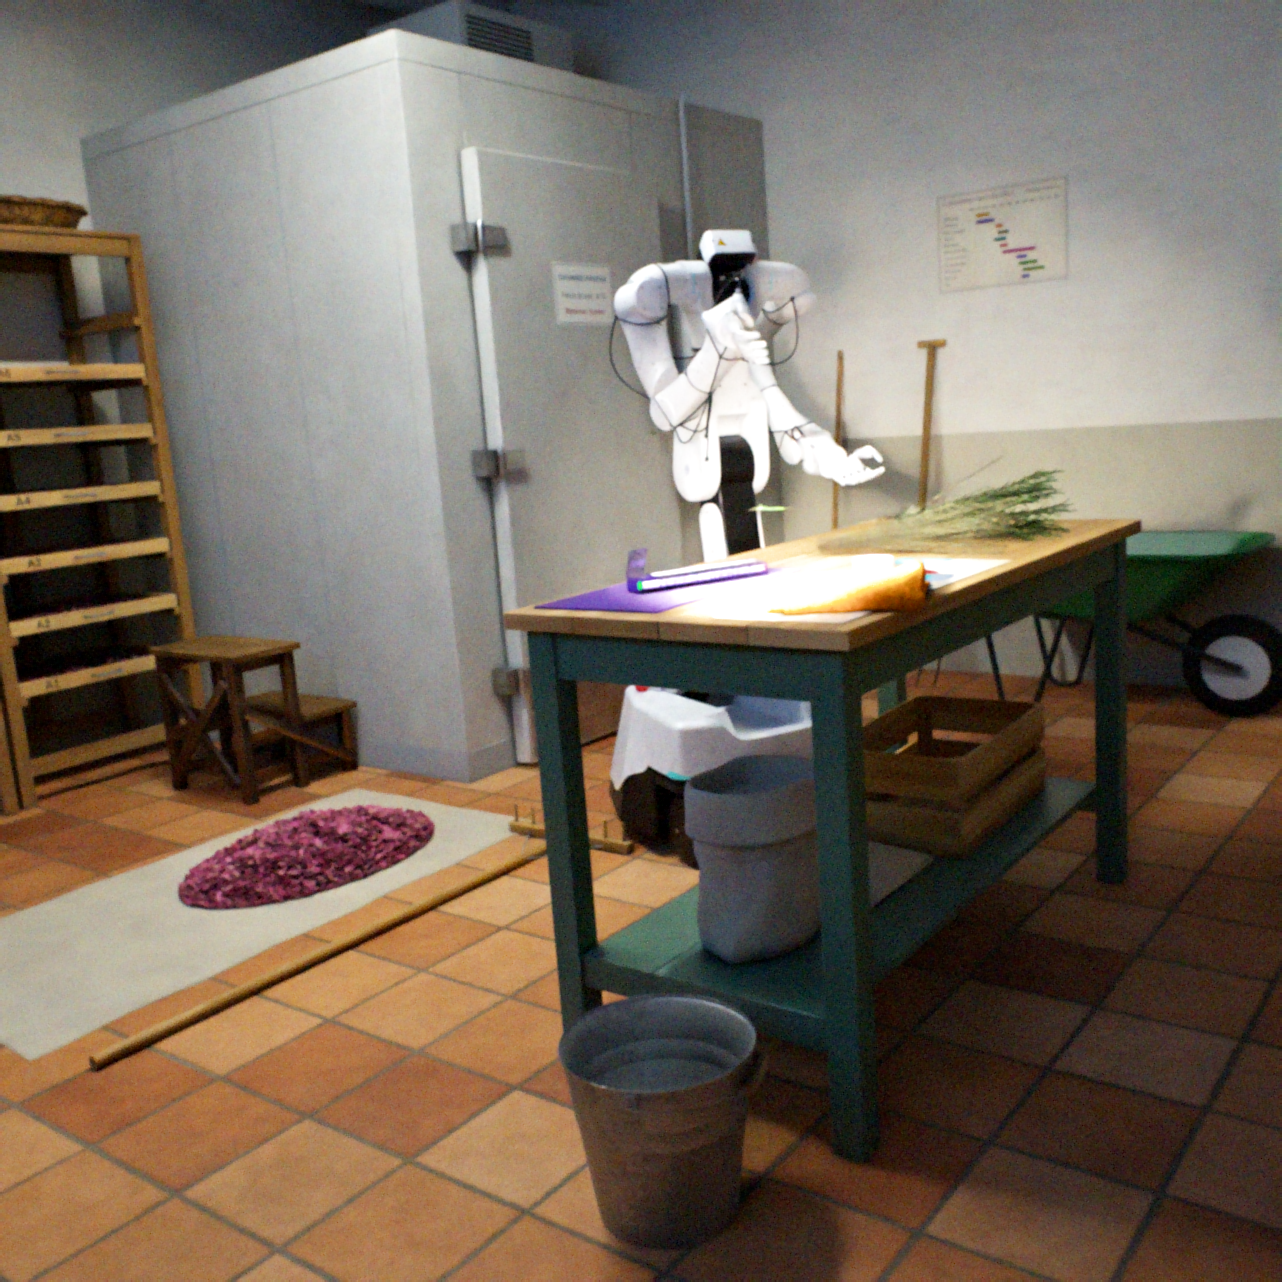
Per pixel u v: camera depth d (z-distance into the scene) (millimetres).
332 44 5531
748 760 2246
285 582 4413
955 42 4660
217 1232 1850
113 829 3833
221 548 4601
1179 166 4290
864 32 4859
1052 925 2680
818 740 1805
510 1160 1976
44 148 4554
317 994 2607
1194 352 4372
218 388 4433
